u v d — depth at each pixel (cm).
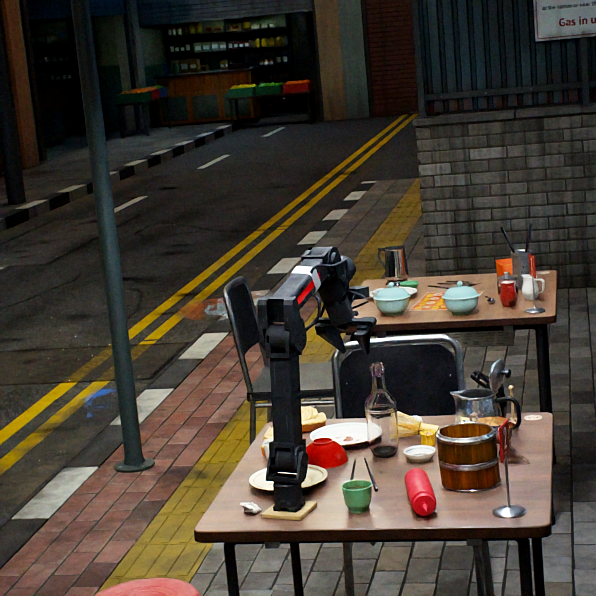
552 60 855.9
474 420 341.9
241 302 539.1
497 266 533.7
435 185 873.7
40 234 1322.3
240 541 299.5
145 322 886.7
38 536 526.6
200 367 759.3
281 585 460.2
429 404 420.3
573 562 458.5
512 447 337.4
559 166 857.9
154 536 515.5
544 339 543.1
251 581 466.0
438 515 297.4
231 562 307.9
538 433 346.2
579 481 532.0
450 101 872.1
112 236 576.5
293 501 303.9
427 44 869.7
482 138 862.6
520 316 472.5
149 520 531.9
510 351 733.0
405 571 463.1
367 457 339.7
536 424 353.5
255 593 455.6
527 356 720.6
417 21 860.3
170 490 563.9
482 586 429.4
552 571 452.3
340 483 322.9
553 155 857.0
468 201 872.2
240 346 513.7
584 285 869.9
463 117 859.8
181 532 516.9
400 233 1141.4
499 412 344.4
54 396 726.1
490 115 856.6
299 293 304.8
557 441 580.8
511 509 294.2
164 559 492.5
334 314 324.1
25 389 745.2
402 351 420.5
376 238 1126.4
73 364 791.2
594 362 696.2
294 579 376.7
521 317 471.1
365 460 336.1
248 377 515.5
